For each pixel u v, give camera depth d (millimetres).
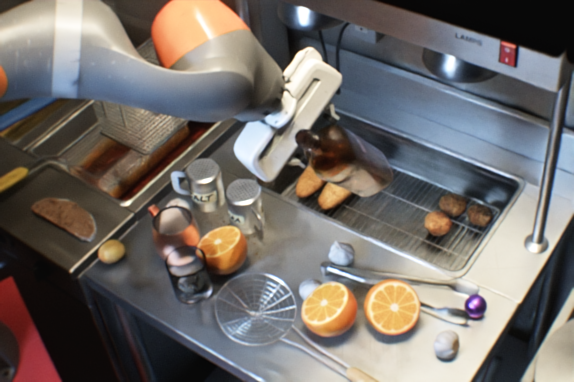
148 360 1869
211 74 1076
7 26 1017
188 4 1112
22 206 1822
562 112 1417
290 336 1526
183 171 1890
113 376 1960
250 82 1109
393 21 1394
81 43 1046
